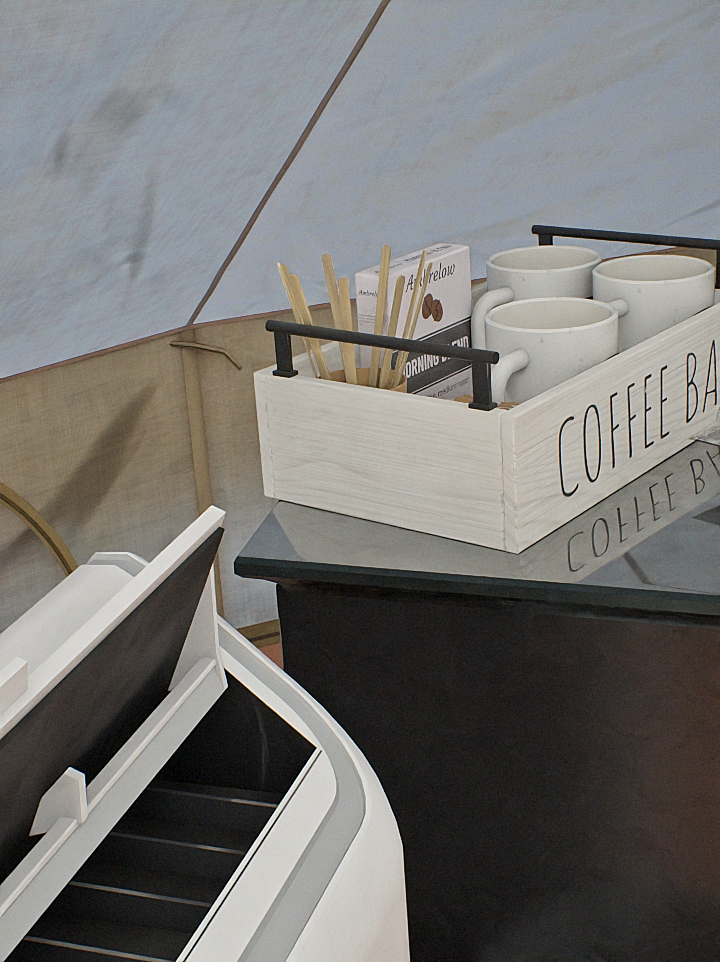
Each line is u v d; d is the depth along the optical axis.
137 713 0.586
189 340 2.093
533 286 1.084
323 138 1.741
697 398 1.036
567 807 0.942
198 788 0.636
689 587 0.830
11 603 1.984
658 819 0.927
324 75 1.610
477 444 0.878
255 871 0.545
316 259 2.011
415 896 0.997
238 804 0.602
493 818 0.960
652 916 0.951
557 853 0.955
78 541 2.044
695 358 1.023
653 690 0.898
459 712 0.941
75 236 1.596
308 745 0.617
